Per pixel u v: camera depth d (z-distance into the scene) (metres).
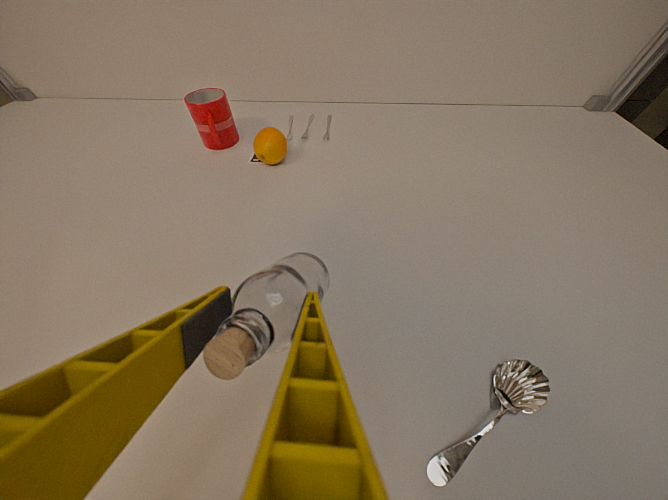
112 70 0.651
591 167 0.449
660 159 0.458
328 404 0.050
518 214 0.381
